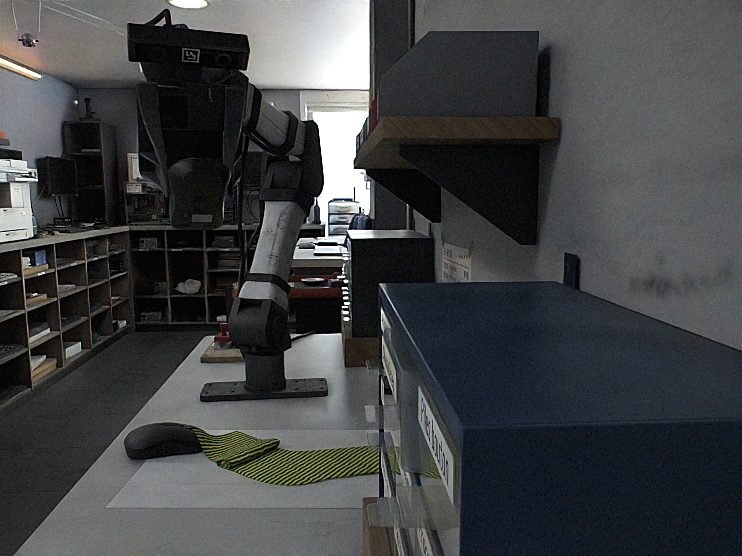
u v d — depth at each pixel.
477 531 0.195
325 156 5.955
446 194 1.008
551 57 0.530
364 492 0.657
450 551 0.242
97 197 5.784
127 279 5.327
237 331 0.937
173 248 5.391
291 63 4.675
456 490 0.276
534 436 0.192
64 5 3.087
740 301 0.290
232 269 5.401
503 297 0.433
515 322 0.347
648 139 0.372
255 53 4.344
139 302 5.566
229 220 5.355
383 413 0.519
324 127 5.916
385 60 2.353
